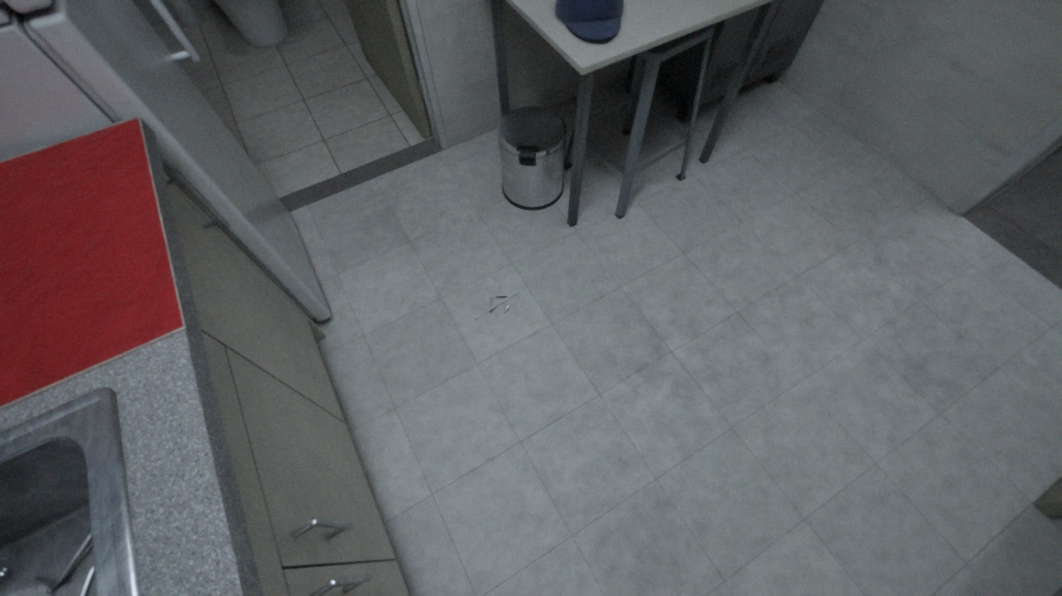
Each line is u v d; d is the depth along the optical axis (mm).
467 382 1507
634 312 1628
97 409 551
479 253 1765
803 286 1671
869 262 1718
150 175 745
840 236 1780
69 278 647
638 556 1253
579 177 1586
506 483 1351
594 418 1442
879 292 1653
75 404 553
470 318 1625
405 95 1982
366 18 1921
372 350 1569
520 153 1612
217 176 1067
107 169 754
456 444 1409
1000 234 1773
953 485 1331
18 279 648
